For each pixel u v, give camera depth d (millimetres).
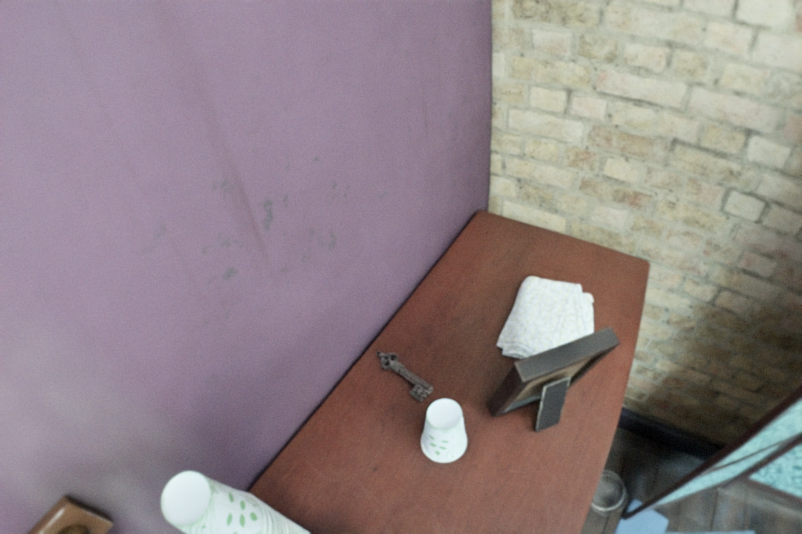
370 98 573
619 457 1398
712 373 1061
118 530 399
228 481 572
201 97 350
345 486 604
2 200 226
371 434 672
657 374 1217
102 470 366
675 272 963
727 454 711
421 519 549
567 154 964
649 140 803
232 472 575
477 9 762
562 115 906
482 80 900
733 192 737
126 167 311
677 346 1096
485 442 632
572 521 506
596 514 1251
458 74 785
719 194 762
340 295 685
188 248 399
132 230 336
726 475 1012
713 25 561
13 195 233
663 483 1271
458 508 555
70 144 260
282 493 602
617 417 624
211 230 418
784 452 897
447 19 675
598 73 779
